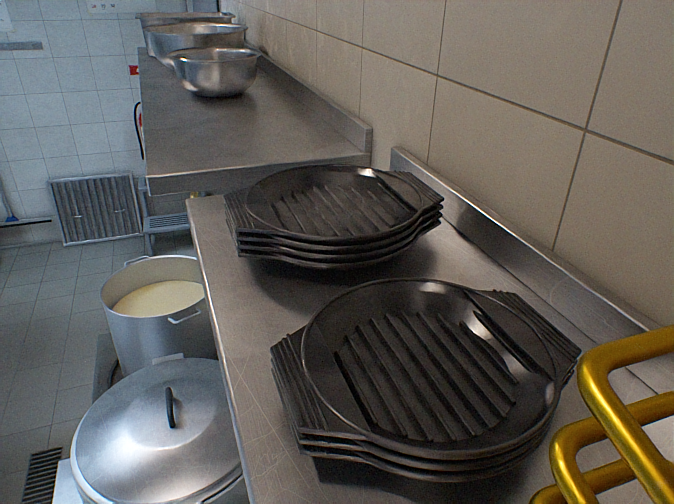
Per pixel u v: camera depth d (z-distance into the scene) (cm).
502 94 40.9
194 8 263.2
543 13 35.3
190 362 127.5
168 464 100.2
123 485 97.2
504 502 23.8
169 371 123.4
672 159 28.0
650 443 12.0
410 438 24.4
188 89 93.6
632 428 12.3
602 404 12.9
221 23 124.9
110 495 96.0
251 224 39.2
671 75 27.3
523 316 30.4
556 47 34.7
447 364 29.2
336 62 75.8
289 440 26.7
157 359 131.0
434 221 45.4
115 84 307.1
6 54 281.0
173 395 115.0
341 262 40.2
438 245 45.8
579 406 29.1
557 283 36.6
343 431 22.9
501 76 40.6
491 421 25.6
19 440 199.5
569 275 35.4
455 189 48.5
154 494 96.0
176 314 149.1
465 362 29.4
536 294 39.1
